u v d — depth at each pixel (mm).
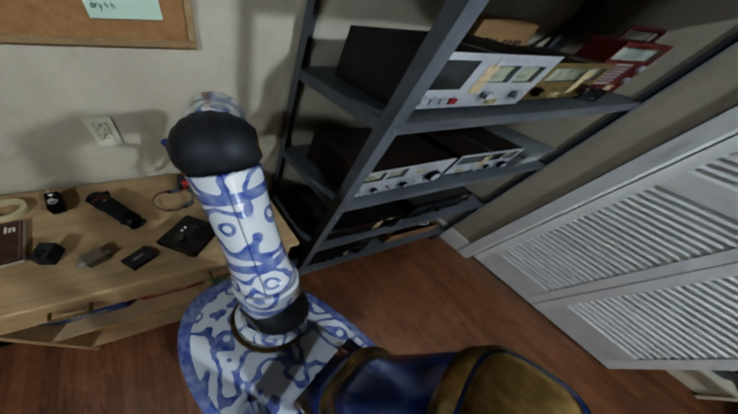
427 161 822
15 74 562
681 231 1009
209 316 550
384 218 1131
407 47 483
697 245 979
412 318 1428
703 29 818
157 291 763
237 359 496
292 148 1036
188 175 256
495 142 1034
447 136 1025
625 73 863
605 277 1235
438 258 1769
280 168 1157
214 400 448
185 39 605
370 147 580
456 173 1036
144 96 697
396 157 818
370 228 1183
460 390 199
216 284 616
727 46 757
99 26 533
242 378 475
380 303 1473
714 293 981
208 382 465
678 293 1059
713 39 809
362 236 1191
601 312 1294
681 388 1313
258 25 641
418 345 1324
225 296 587
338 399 374
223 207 263
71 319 864
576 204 1199
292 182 1324
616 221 1152
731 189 884
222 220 274
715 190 910
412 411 225
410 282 1600
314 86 701
